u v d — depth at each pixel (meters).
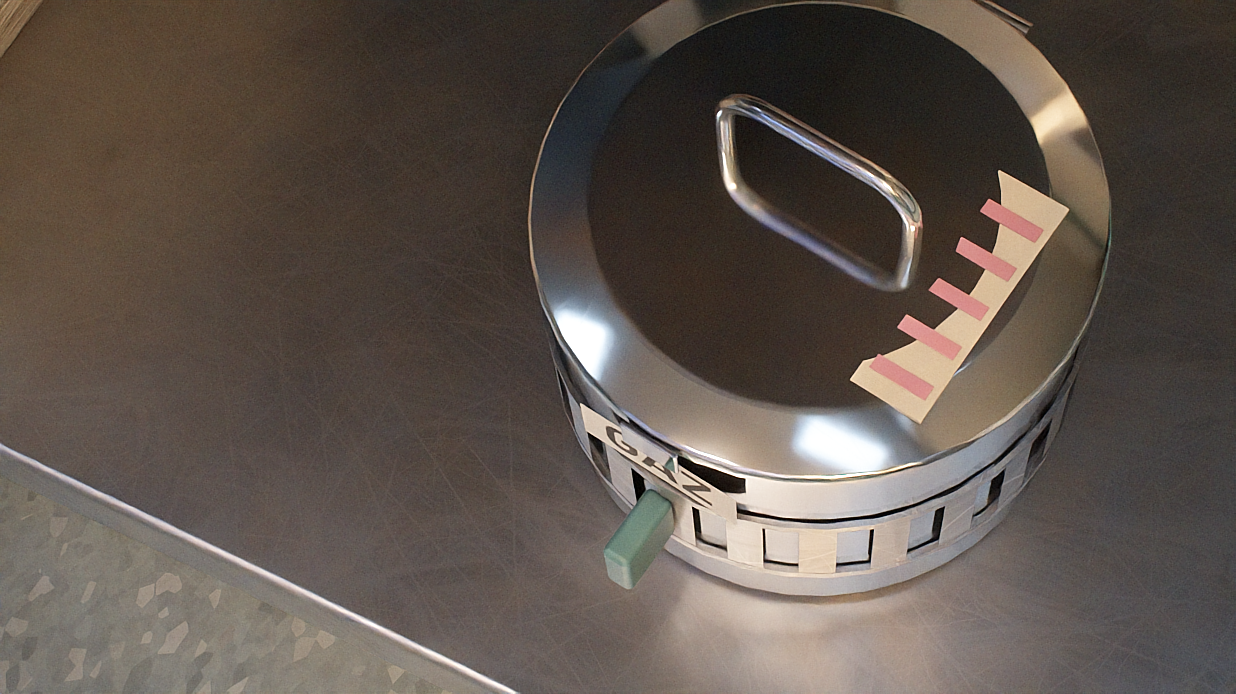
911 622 0.648
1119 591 0.648
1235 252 0.686
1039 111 0.595
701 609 0.652
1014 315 0.572
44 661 0.888
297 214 0.707
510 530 0.664
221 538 0.668
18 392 0.689
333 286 0.697
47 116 0.725
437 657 0.652
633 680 0.646
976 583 0.651
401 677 0.878
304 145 0.716
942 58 0.601
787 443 0.565
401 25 0.731
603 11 0.729
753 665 0.646
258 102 0.723
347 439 0.678
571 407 0.628
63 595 0.897
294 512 0.670
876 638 0.647
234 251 0.703
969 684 0.640
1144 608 0.646
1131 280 0.684
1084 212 0.585
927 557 0.637
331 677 0.879
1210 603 0.646
